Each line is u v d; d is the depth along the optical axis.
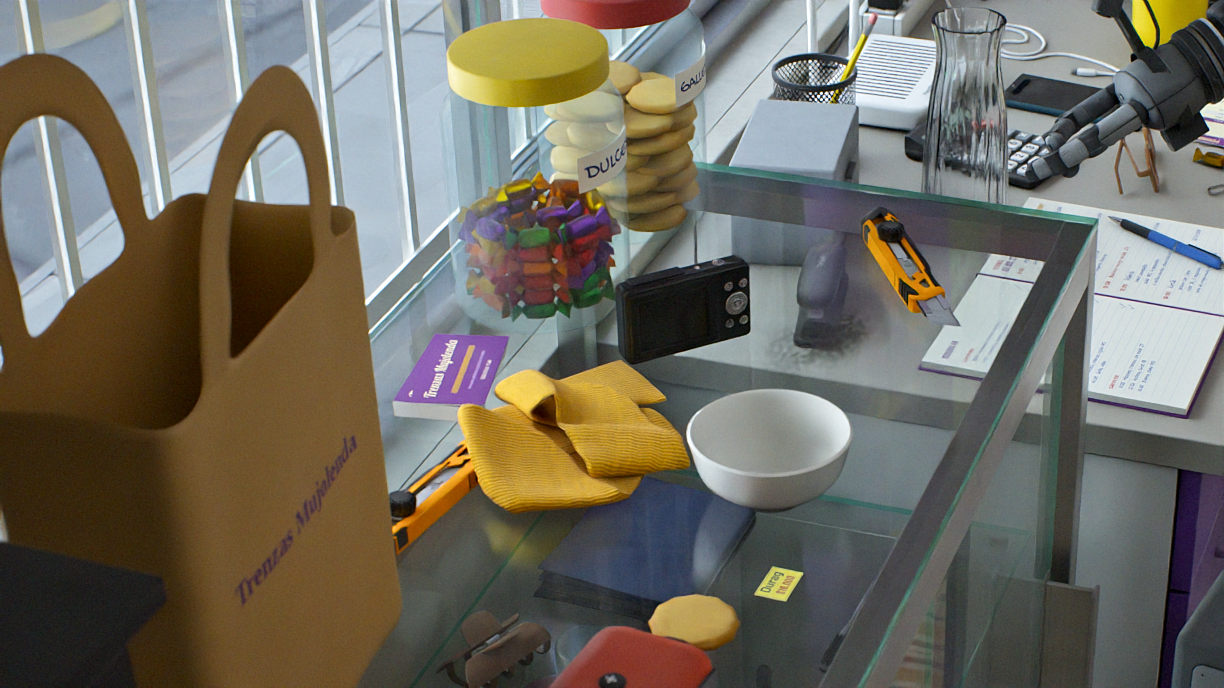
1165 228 2.193
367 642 1.318
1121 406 1.943
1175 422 1.923
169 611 1.106
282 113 1.112
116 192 1.192
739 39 2.535
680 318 1.607
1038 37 2.596
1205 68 1.683
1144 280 2.109
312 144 1.156
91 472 1.077
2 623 0.896
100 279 1.184
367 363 1.266
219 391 1.096
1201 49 1.683
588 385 1.569
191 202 1.256
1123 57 2.550
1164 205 2.250
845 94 2.395
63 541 1.103
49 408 1.146
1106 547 1.992
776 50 2.509
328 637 1.261
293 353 1.165
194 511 1.083
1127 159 2.335
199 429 1.078
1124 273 2.120
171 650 1.120
